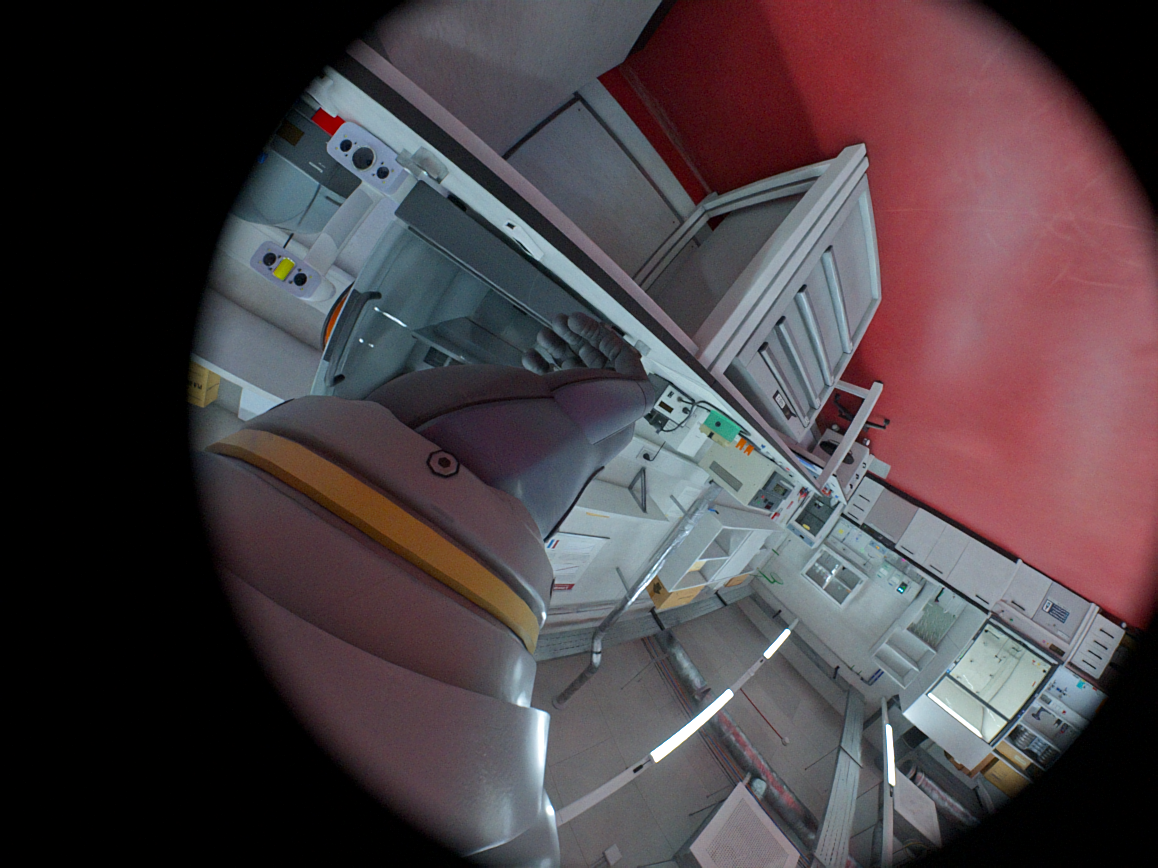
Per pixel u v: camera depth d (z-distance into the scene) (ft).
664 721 5.316
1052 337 1.421
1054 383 1.681
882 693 7.585
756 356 1.737
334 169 0.481
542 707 4.046
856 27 0.672
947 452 4.828
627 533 5.283
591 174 2.115
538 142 1.666
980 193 1.135
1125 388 0.921
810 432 8.759
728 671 8.701
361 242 1.234
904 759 5.082
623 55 1.318
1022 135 0.603
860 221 2.045
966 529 7.689
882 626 9.404
